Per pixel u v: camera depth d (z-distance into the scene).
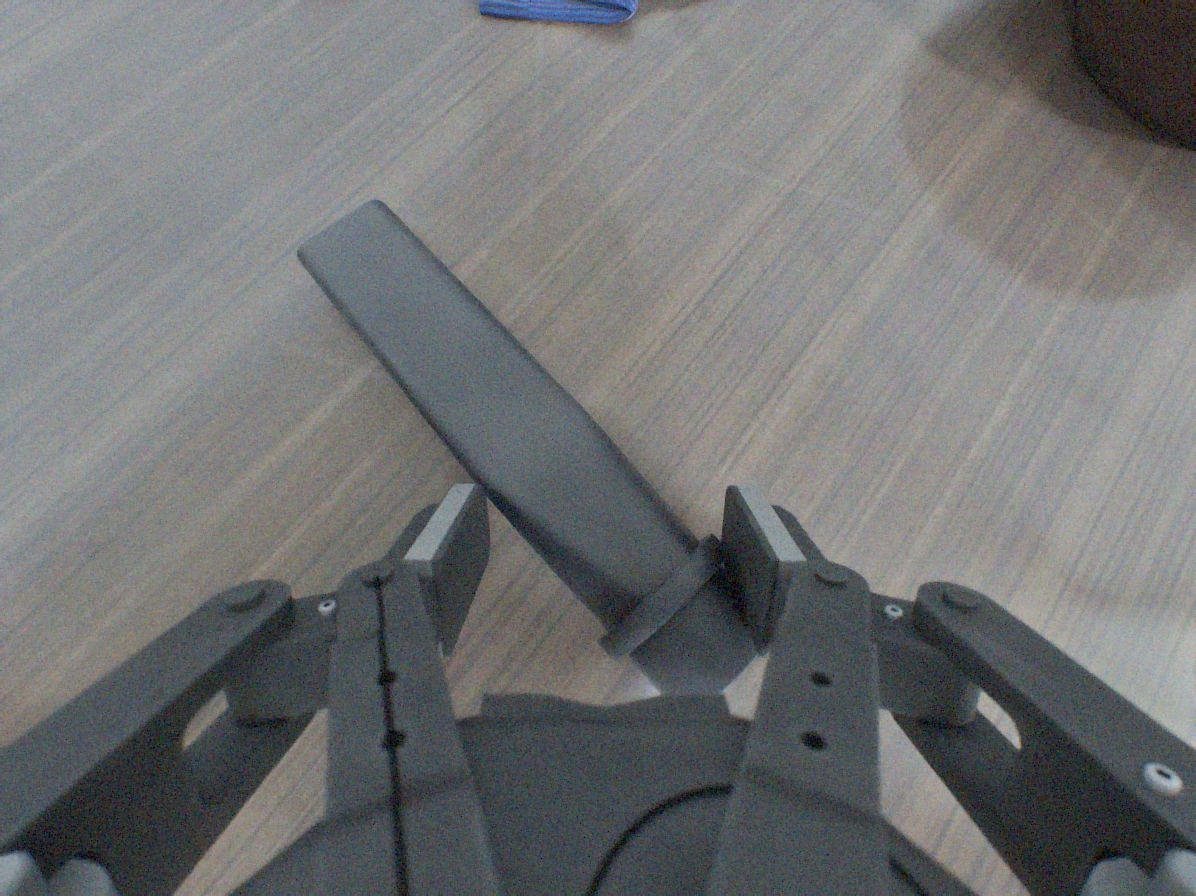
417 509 0.142
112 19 0.166
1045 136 0.195
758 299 0.167
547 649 0.137
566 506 0.120
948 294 0.175
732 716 0.063
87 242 0.149
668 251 0.168
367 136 0.166
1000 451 0.164
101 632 0.128
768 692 0.058
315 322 0.151
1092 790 0.057
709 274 0.167
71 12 0.165
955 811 0.139
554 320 0.158
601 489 0.121
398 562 0.091
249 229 0.155
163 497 0.136
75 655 0.126
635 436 0.153
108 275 0.148
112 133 0.157
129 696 0.063
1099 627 0.154
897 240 0.178
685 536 0.119
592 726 0.060
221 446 0.140
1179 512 0.166
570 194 0.169
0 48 0.160
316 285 0.153
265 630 0.077
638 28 0.187
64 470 0.135
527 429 0.129
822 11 0.198
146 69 0.163
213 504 0.137
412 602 0.080
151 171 0.156
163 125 0.160
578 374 0.155
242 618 0.076
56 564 0.130
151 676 0.066
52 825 0.051
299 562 0.136
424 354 0.135
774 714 0.055
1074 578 0.157
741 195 0.175
